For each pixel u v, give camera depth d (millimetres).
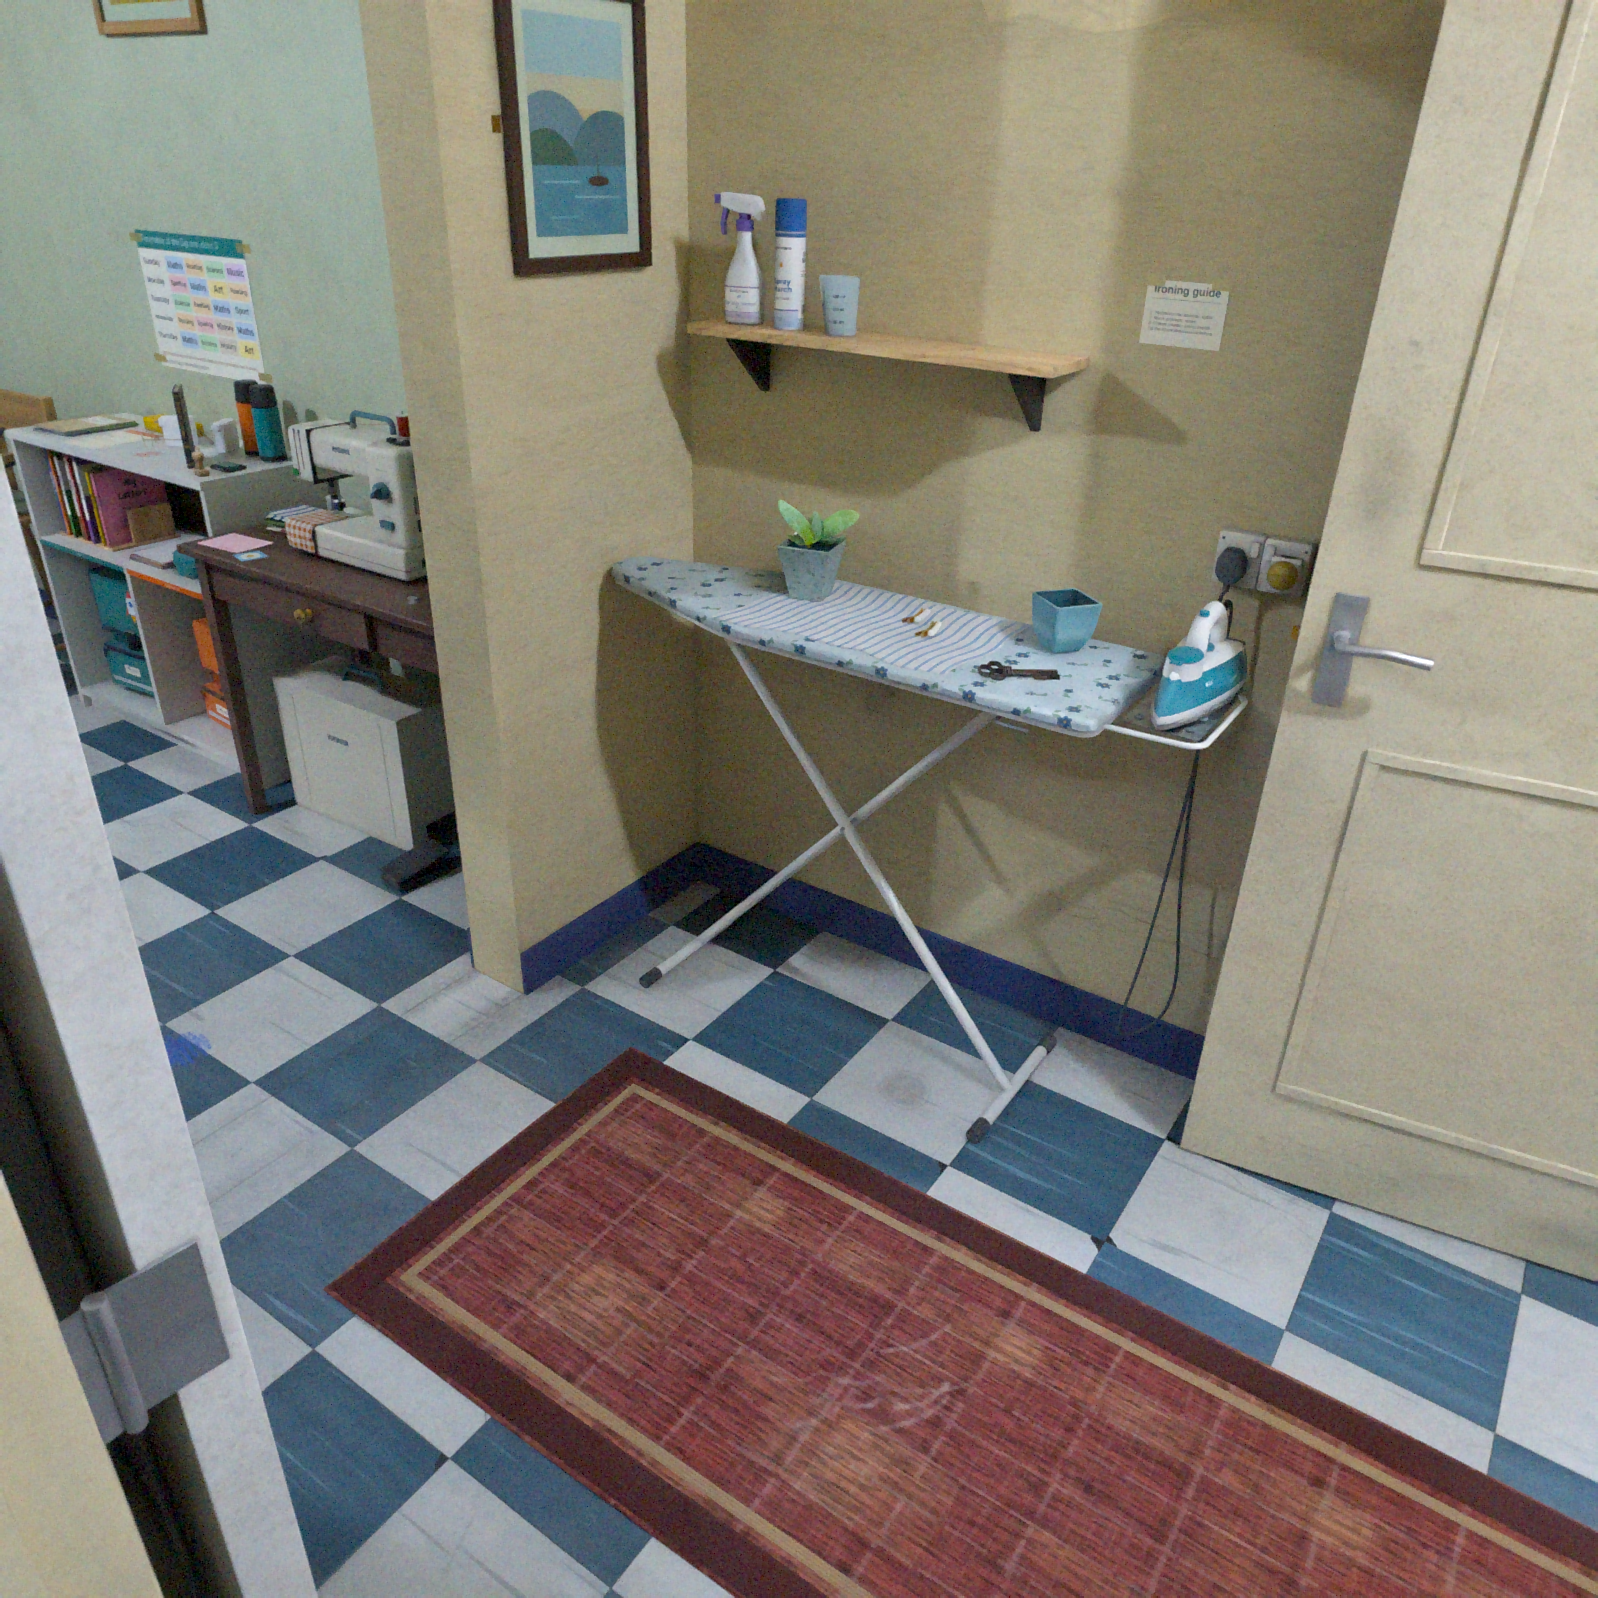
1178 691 1791
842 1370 1818
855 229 2165
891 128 2060
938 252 2095
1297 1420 1767
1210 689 1838
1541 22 1381
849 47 2049
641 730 2691
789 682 2646
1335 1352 1874
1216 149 1796
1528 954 1822
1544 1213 1985
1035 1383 1808
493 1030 2499
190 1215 622
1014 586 2252
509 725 2343
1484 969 1860
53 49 3275
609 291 2236
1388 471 1635
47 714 491
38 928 517
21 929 518
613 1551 1576
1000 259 2039
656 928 2845
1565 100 1395
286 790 3397
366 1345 1836
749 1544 1585
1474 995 1884
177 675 3576
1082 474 2098
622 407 2351
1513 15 1388
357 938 2775
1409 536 1657
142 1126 585
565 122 2033
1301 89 1708
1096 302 1976
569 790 2546
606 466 2361
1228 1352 1863
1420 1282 1997
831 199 2170
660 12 2146
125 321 3565
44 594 4507
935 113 2009
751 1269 1978
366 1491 1637
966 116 1982
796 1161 2194
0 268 3847
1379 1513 1647
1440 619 1683
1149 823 2277
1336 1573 1575
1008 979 2595
